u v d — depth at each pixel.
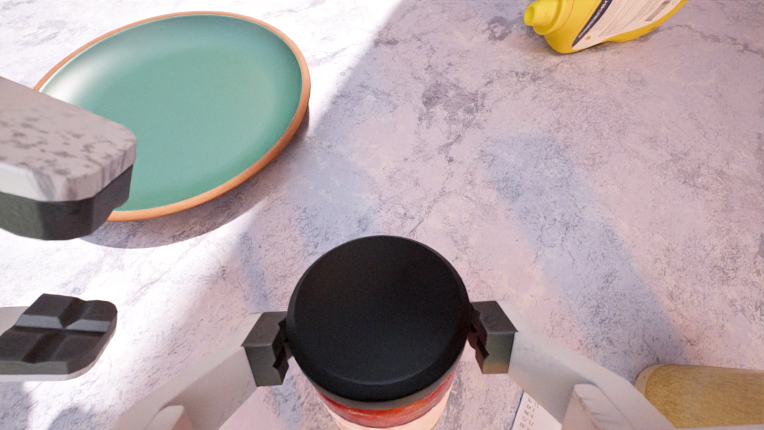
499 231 0.209
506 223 0.212
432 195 0.221
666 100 0.273
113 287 0.186
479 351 0.079
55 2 0.322
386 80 0.277
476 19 0.324
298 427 0.155
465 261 0.199
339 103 0.262
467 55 0.296
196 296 0.185
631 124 0.258
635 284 0.194
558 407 0.064
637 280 0.195
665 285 0.194
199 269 0.192
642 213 0.218
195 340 0.173
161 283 0.188
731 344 0.178
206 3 0.327
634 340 0.178
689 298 0.190
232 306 0.182
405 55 0.294
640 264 0.200
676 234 0.211
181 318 0.179
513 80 0.281
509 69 0.288
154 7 0.322
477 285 0.191
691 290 0.193
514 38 0.310
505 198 0.222
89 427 0.154
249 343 0.072
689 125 0.259
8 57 0.281
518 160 0.238
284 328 0.082
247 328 0.078
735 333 0.181
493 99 0.269
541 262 0.199
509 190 0.225
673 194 0.226
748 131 0.257
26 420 0.154
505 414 0.160
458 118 0.257
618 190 0.227
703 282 0.195
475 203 0.219
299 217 0.211
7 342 0.059
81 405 0.158
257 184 0.223
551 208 0.218
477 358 0.081
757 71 0.294
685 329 0.182
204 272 0.192
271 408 0.159
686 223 0.215
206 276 0.190
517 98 0.270
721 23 0.331
